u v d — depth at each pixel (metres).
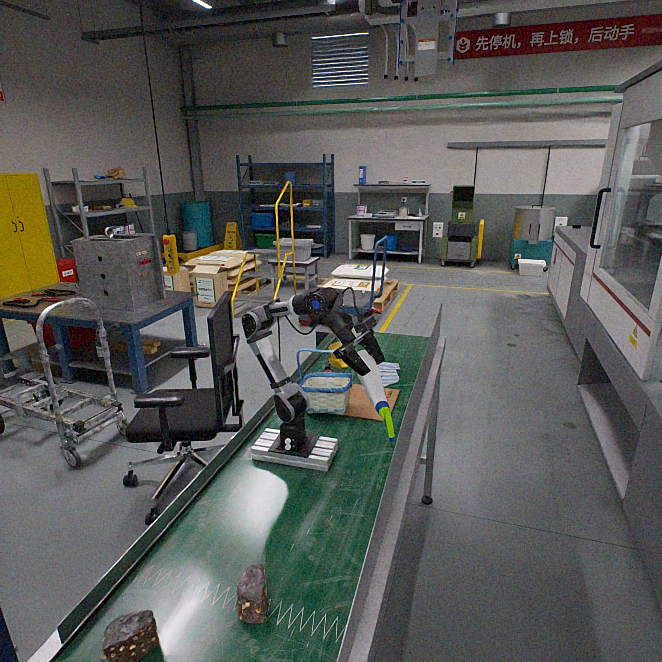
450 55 2.549
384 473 1.376
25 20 6.108
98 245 3.628
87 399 3.076
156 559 1.083
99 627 0.925
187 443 2.616
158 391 2.715
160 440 2.346
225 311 2.504
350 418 1.675
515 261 7.811
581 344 4.023
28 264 5.972
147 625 0.860
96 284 3.760
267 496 1.285
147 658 0.866
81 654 0.874
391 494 1.210
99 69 7.317
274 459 1.424
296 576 1.035
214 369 2.219
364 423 1.642
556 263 5.684
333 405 1.649
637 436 2.757
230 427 2.595
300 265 6.520
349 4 3.028
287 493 1.296
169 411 2.493
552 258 6.032
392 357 2.198
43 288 4.473
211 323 2.141
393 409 1.733
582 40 7.190
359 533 1.154
